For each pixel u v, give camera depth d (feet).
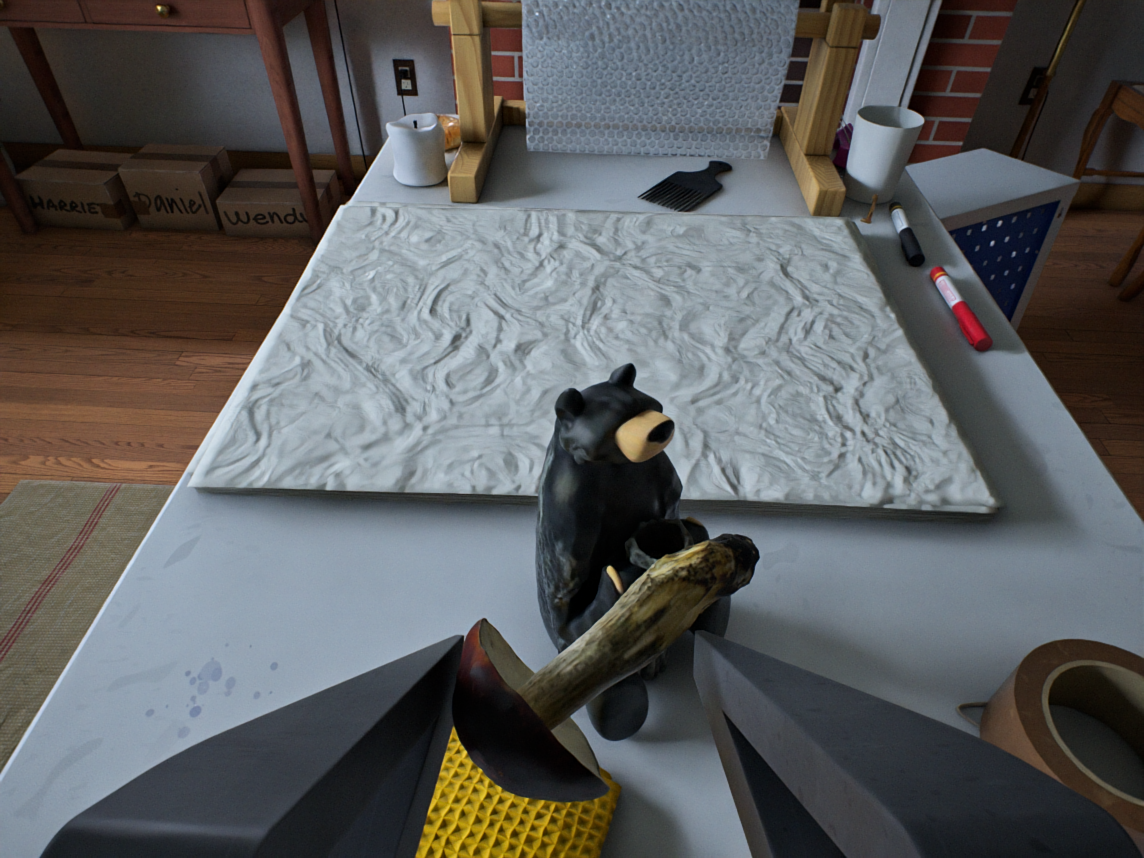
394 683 0.358
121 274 7.173
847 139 3.283
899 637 1.589
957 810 0.223
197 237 7.733
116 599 1.629
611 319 2.333
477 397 2.042
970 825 0.216
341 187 8.663
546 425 1.962
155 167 7.450
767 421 1.987
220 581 1.669
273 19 6.183
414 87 8.053
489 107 3.250
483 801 1.238
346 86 8.104
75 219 7.787
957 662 1.547
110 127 8.568
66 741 1.396
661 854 1.269
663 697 1.480
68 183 7.501
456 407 2.010
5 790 1.330
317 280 2.476
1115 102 7.341
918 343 2.389
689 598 0.443
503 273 2.528
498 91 6.952
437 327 2.286
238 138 8.573
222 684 1.486
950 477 1.843
